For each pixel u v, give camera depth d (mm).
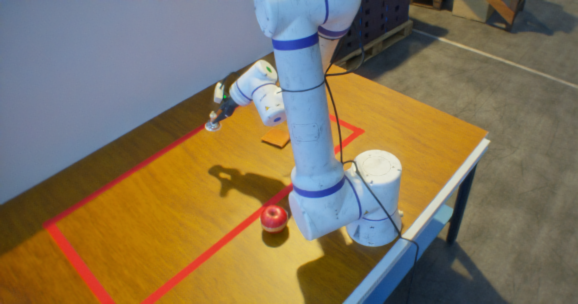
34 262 1343
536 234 2422
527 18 4769
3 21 1326
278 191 1621
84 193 1595
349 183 1277
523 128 3197
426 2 5071
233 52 2231
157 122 1952
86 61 1611
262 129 1912
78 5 1501
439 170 1709
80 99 1650
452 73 3807
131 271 1330
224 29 2120
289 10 959
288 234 1464
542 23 4674
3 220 1480
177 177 1673
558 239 2389
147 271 1333
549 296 2107
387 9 3962
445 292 2146
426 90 3593
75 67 1583
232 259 1380
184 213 1529
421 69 3857
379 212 1346
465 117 3304
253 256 1391
